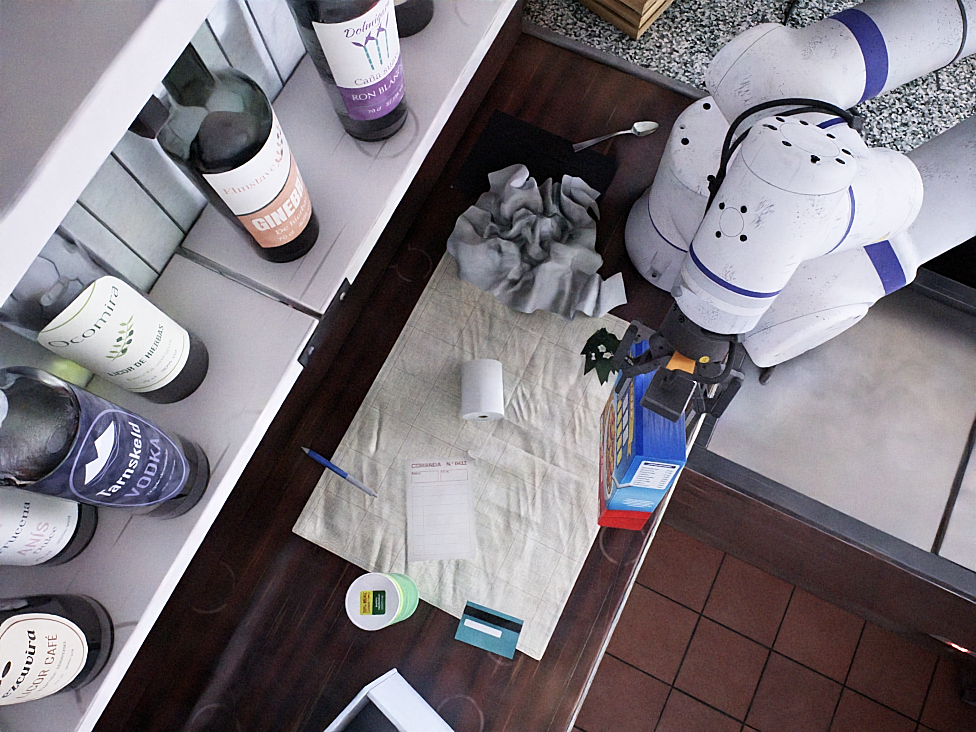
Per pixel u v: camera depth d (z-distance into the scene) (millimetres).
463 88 808
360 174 758
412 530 1143
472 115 1336
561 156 1319
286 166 614
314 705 1079
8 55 320
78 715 622
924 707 2024
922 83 1342
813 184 660
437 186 1307
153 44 331
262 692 1085
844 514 1346
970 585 1309
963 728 2008
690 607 2104
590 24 1389
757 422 1418
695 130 1005
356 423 1191
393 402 1199
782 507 1354
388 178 756
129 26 323
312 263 731
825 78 799
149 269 719
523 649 1094
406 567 1129
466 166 1316
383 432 1187
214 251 737
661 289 1247
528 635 1099
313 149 766
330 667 1092
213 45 666
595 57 1374
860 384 1435
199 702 1082
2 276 310
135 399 696
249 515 1155
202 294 724
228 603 1120
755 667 2058
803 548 1568
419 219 1290
